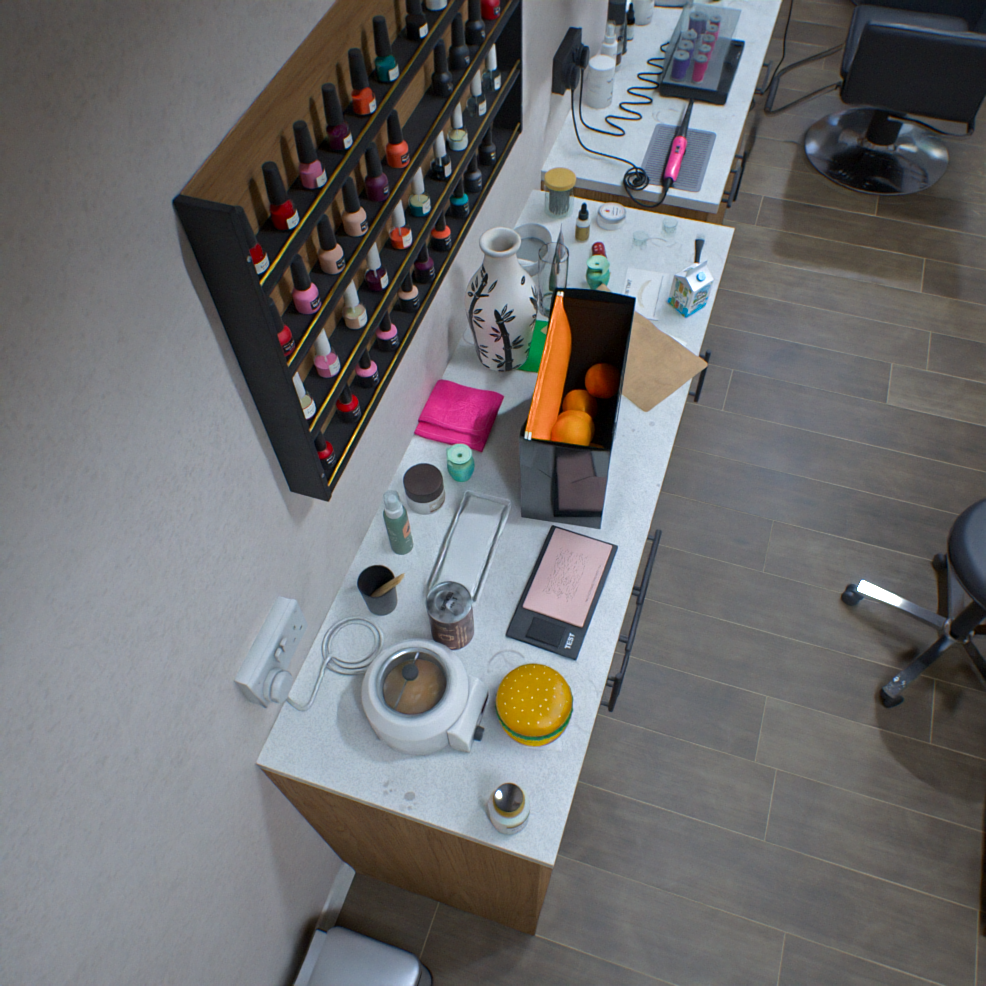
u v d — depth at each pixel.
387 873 1.982
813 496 2.718
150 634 0.999
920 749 2.288
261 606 1.267
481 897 1.816
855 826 2.187
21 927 0.906
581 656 1.478
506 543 1.600
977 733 2.308
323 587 1.486
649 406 1.762
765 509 2.695
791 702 2.363
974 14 3.327
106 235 0.763
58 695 0.865
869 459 2.789
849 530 2.649
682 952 2.042
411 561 1.584
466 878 1.671
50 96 0.666
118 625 0.933
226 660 1.203
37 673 0.826
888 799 2.221
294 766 1.387
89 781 0.957
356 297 1.208
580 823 2.203
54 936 0.969
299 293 1.067
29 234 0.681
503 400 1.783
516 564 1.576
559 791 1.358
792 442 2.831
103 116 0.723
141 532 0.930
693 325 1.885
